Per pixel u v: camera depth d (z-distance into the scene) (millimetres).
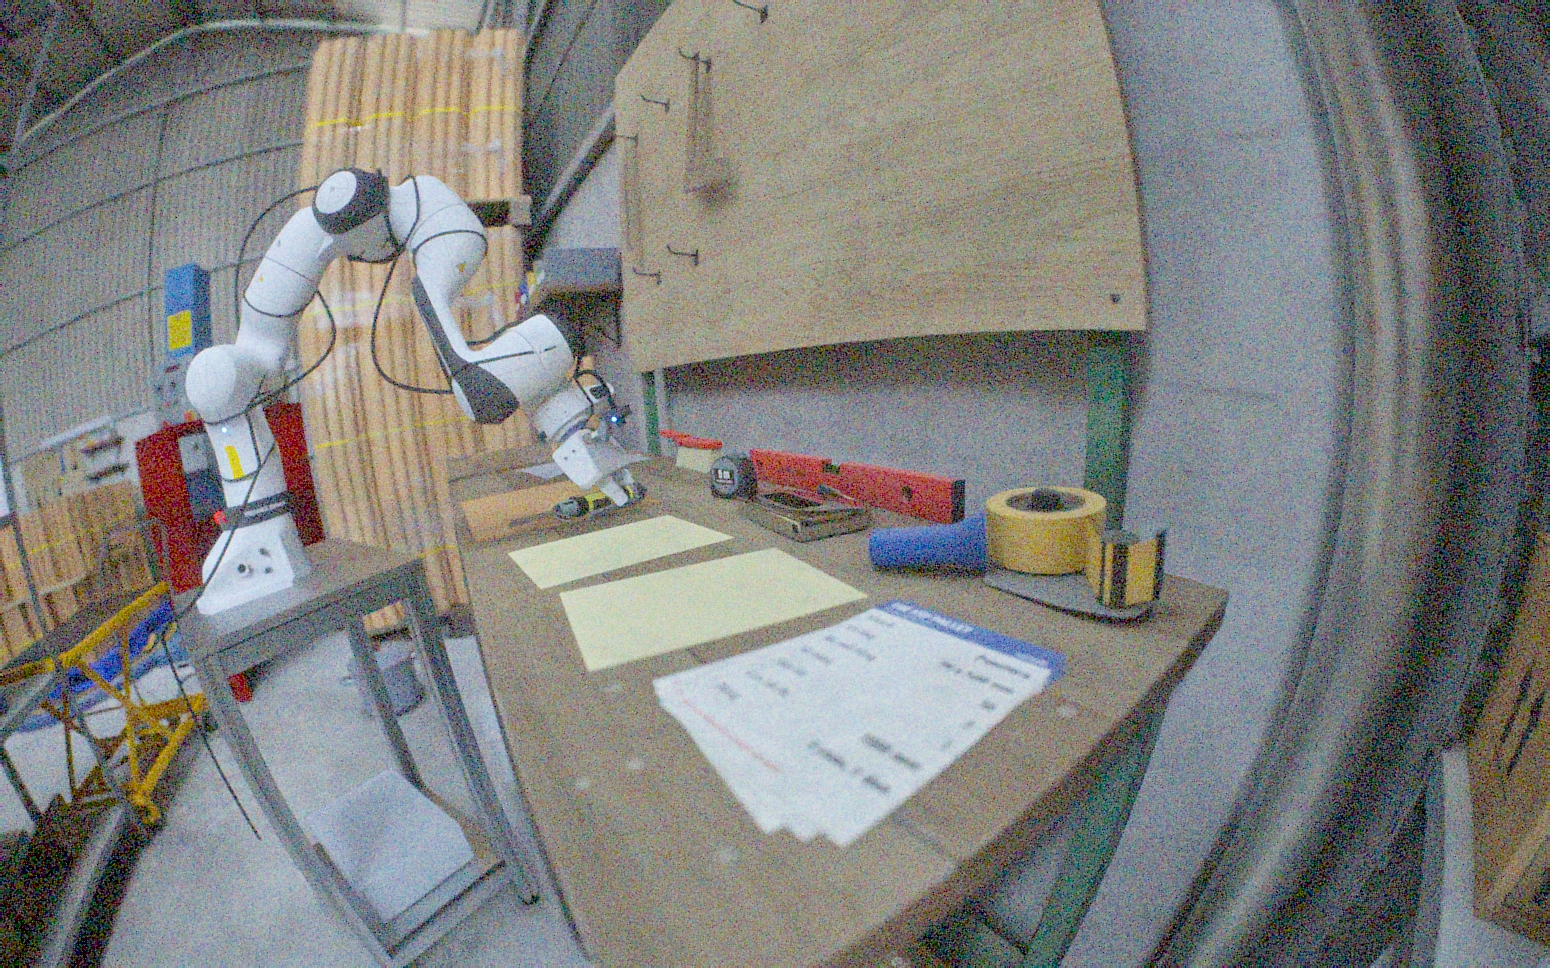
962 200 507
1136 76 353
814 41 588
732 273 919
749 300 896
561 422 764
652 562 569
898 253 606
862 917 169
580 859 201
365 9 3177
